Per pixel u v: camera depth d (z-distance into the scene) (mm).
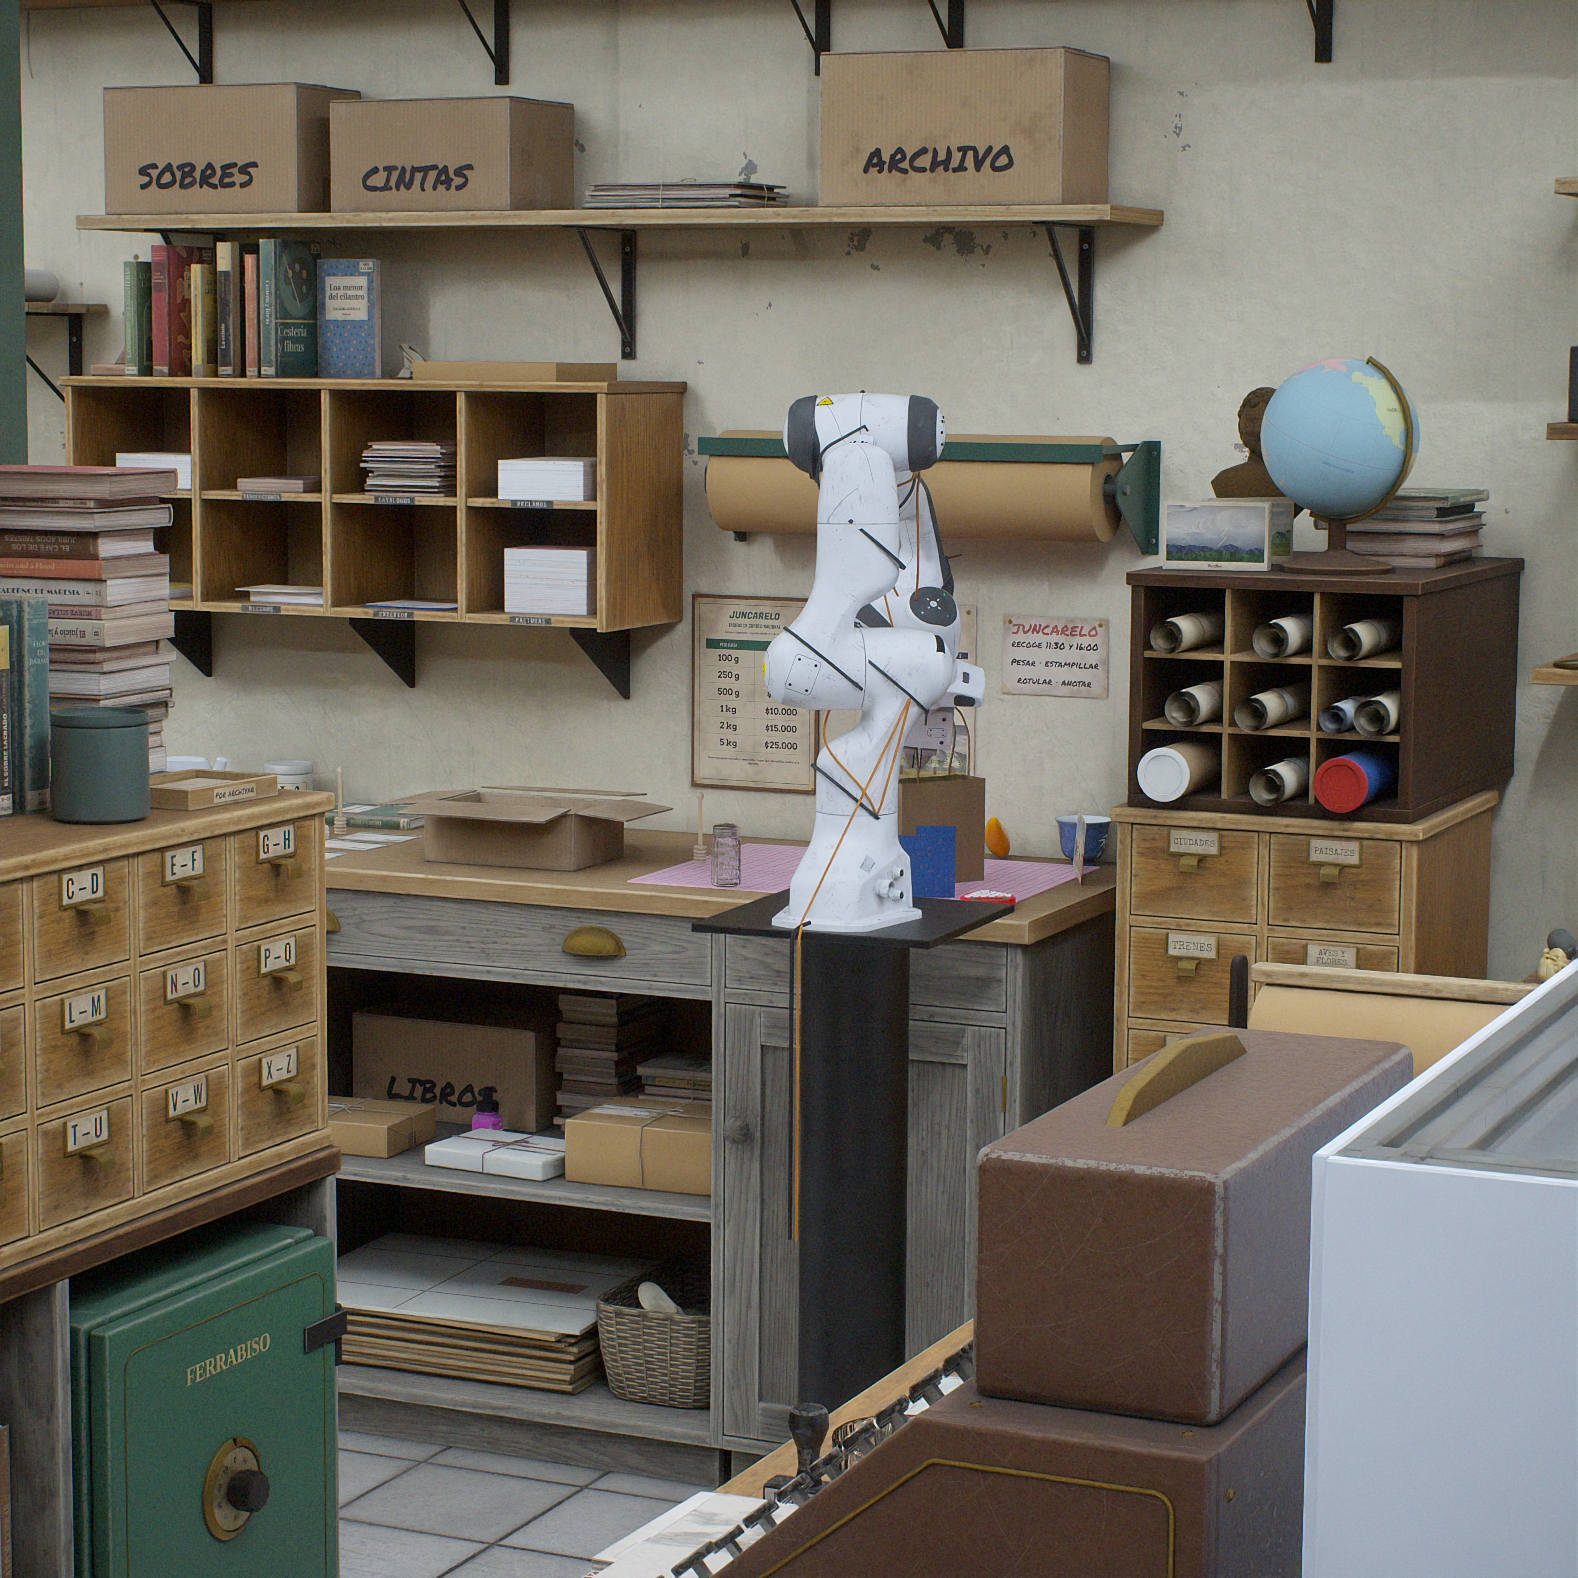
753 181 5711
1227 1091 1602
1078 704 5578
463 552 5689
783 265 5706
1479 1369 1186
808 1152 4798
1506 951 5337
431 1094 5865
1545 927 5308
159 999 3622
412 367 5809
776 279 5714
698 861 5518
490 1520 5195
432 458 5737
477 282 5941
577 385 5564
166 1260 3763
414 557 6040
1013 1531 1459
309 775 6099
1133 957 4931
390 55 5962
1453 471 5290
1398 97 5263
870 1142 4765
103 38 6196
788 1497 1746
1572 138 5164
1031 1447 1451
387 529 5954
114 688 3832
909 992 4811
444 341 5980
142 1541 3584
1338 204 5318
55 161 6266
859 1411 2554
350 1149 5616
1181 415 5456
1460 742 4984
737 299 5746
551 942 5332
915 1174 5132
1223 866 4862
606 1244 6032
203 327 5884
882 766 4728
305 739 6181
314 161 5847
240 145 5831
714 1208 5266
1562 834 5282
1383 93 5272
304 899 3864
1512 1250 1177
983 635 5632
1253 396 5136
